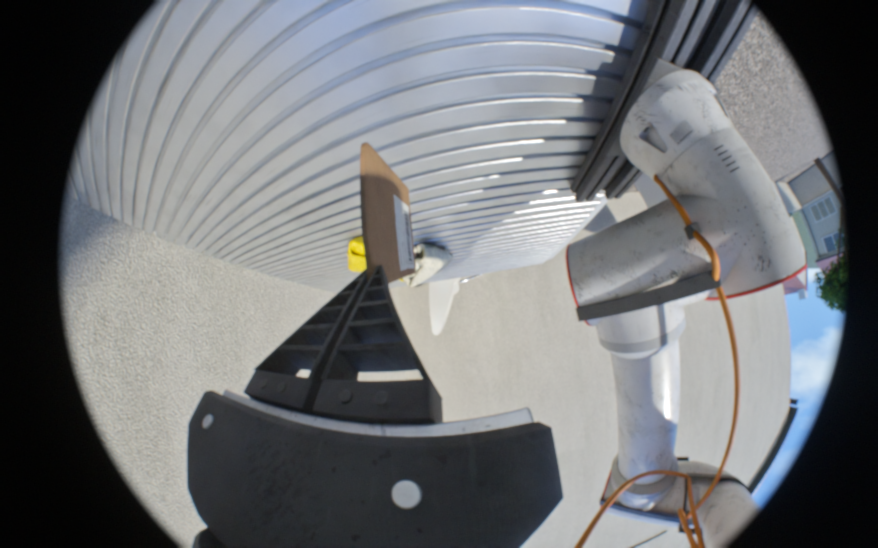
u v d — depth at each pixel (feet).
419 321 6.048
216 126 0.294
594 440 3.625
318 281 2.403
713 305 3.469
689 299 0.319
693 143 0.241
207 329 1.049
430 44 0.359
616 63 0.323
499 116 0.613
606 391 4.095
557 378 4.647
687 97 0.196
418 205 1.144
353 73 0.396
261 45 0.173
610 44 0.269
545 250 2.358
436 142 0.717
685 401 2.893
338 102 0.453
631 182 0.819
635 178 0.779
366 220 0.387
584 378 4.432
